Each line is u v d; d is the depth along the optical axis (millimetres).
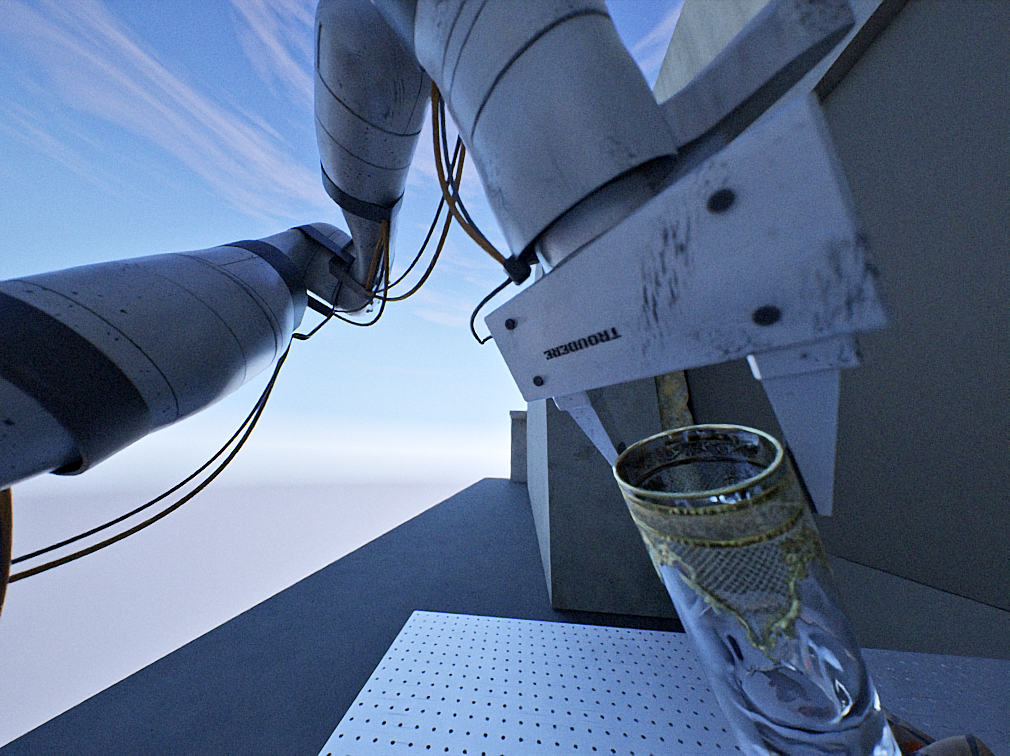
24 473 118
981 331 790
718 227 77
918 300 915
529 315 135
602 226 102
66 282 122
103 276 131
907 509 942
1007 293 748
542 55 88
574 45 87
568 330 123
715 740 381
